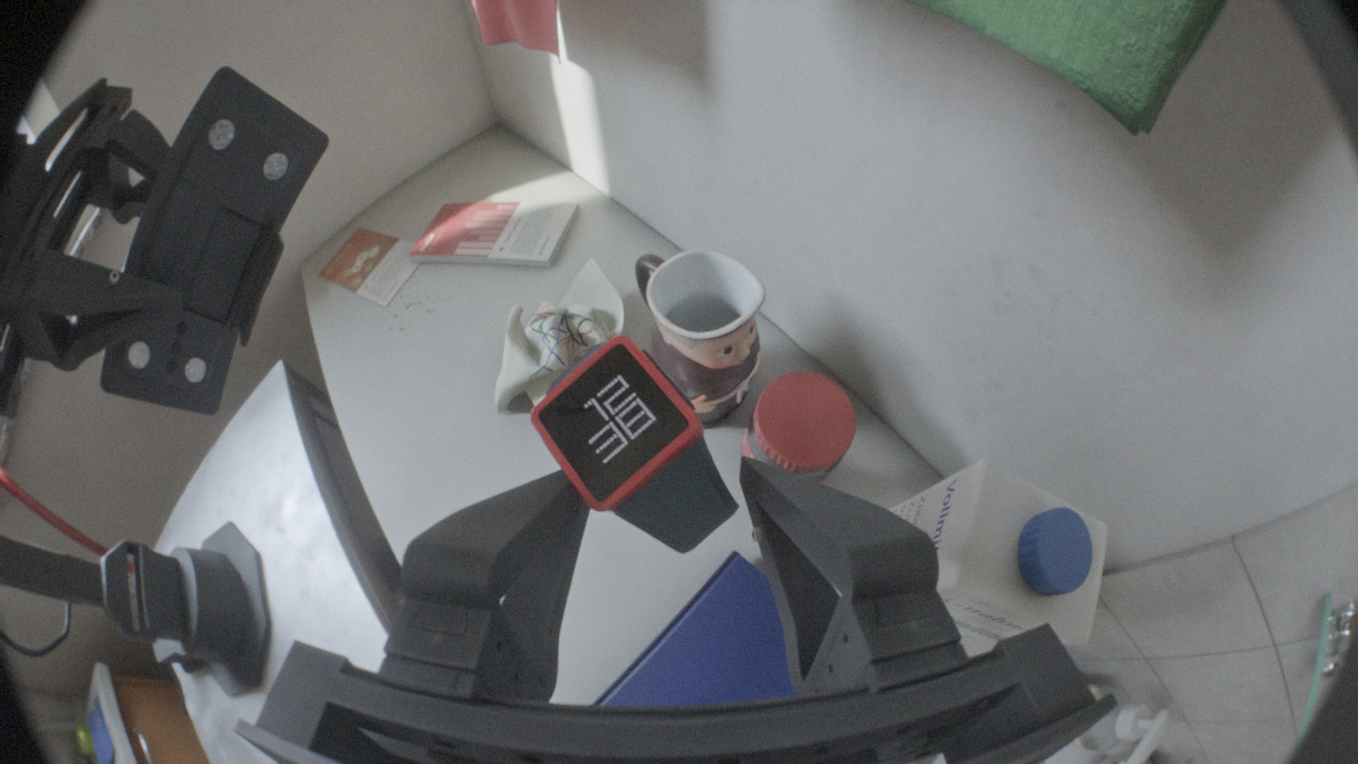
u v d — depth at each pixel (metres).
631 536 0.331
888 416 0.373
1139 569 0.202
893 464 0.362
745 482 0.140
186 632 0.169
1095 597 0.132
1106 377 0.176
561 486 0.108
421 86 0.433
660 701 0.263
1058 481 0.248
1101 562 0.139
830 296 0.331
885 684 0.058
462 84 0.482
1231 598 0.126
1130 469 0.187
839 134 0.219
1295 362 0.064
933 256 0.231
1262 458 0.096
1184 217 0.094
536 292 0.425
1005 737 0.053
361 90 0.362
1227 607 0.130
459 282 0.431
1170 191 0.094
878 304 0.296
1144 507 0.187
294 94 0.280
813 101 0.213
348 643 0.273
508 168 0.520
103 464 0.199
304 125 0.100
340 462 0.785
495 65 0.448
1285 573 0.080
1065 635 0.129
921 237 0.228
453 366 0.387
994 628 0.163
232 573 0.256
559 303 0.413
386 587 0.341
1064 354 0.194
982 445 0.296
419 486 0.337
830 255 0.300
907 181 0.209
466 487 0.340
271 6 0.155
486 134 0.567
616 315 0.387
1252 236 0.066
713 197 0.353
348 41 0.289
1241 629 0.117
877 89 0.179
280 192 0.106
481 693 0.055
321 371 0.618
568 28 0.300
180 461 0.383
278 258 0.104
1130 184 0.109
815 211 0.280
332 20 0.245
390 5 0.293
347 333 0.403
